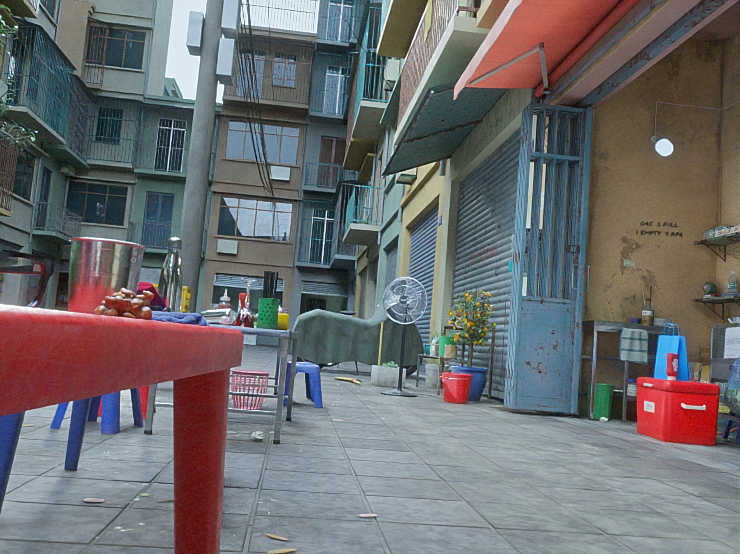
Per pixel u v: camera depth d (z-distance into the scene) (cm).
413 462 271.0
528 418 501.9
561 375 537.8
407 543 158.7
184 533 75.9
